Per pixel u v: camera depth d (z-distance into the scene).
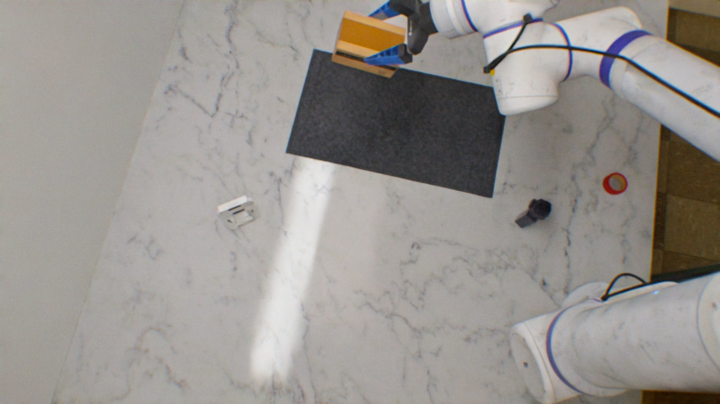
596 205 1.287
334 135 1.300
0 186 0.839
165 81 1.321
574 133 1.331
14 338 0.956
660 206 2.040
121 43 1.114
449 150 1.303
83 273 1.155
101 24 1.025
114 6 1.057
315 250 1.233
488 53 0.864
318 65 1.345
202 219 1.240
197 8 1.375
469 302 1.218
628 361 0.673
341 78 1.338
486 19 0.841
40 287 1.005
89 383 1.143
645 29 1.413
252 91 1.324
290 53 1.354
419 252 1.242
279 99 1.322
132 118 1.232
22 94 0.845
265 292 1.205
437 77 1.350
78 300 1.158
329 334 1.188
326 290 1.212
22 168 0.882
